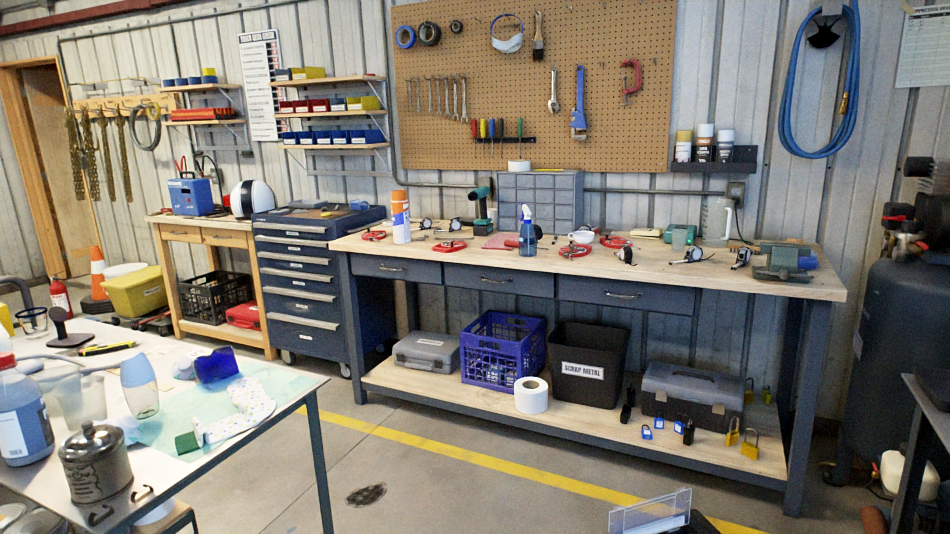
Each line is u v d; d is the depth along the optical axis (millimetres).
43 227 5013
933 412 1069
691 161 2315
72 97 4242
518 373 2452
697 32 2187
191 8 3409
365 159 3100
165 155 3894
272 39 3161
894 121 1976
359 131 2935
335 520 1971
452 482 2152
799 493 1872
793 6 2023
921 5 1862
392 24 2771
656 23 2223
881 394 1808
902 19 1894
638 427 2208
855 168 2066
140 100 3524
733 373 2472
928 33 1871
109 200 4356
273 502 2076
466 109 2707
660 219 2442
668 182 2386
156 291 3991
